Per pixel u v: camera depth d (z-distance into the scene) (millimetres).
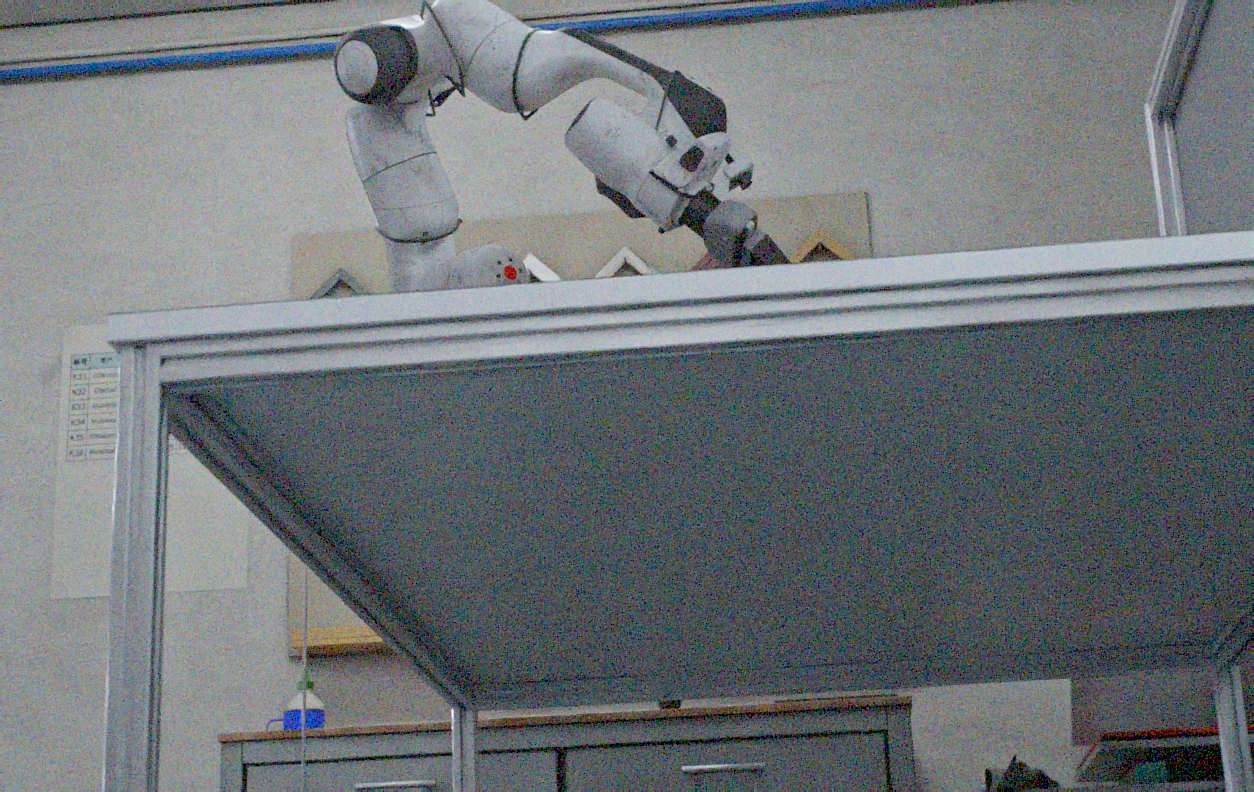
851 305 1844
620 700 3474
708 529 2599
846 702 3615
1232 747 3338
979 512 2570
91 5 4729
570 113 4607
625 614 3036
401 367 1878
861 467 2366
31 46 4802
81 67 4721
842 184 4488
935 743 4107
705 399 2116
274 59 4726
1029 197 4434
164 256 4604
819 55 4587
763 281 1849
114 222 4643
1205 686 3829
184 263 4594
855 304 1844
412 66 2703
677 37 4636
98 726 4295
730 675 3458
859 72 4564
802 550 2717
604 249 4487
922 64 4554
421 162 2798
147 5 4738
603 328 1870
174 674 4312
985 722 4109
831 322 1841
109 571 4393
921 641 3295
